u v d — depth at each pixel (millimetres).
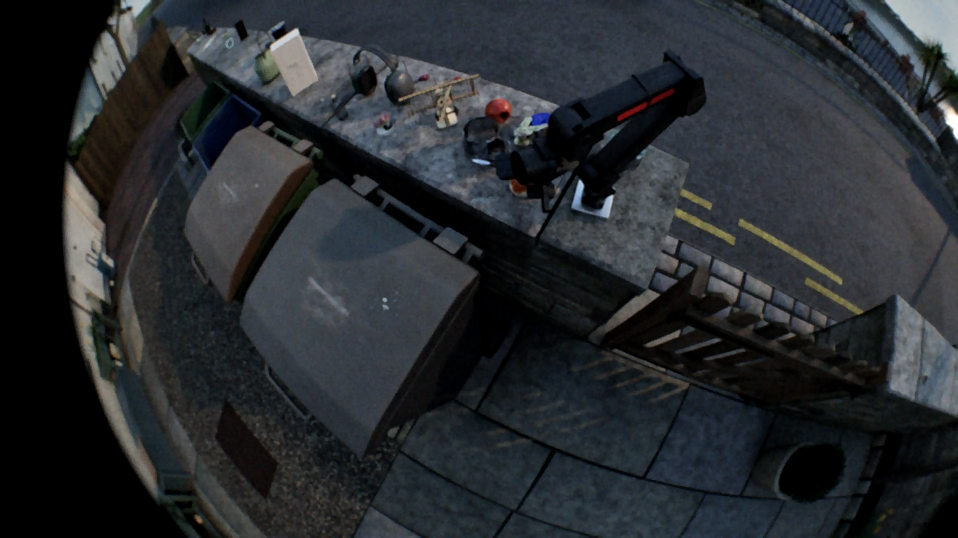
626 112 538
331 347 545
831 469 742
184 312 1262
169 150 1946
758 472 1164
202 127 1052
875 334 826
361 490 1072
